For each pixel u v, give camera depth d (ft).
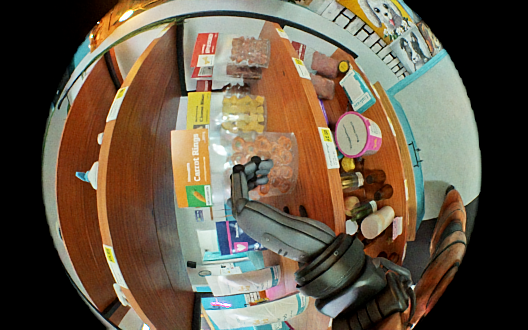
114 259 0.303
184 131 0.791
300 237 0.321
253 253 3.019
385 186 1.269
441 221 0.797
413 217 1.406
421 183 1.901
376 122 1.403
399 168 1.147
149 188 0.967
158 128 1.193
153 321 0.261
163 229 1.139
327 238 0.312
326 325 0.515
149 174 0.989
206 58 1.110
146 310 0.292
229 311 0.657
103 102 0.958
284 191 1.033
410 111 2.263
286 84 1.027
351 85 1.465
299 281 0.291
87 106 0.561
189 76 2.215
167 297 0.659
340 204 0.703
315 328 0.608
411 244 2.139
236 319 0.664
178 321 0.549
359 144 1.349
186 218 11.542
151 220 0.908
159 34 0.623
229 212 12.792
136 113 0.692
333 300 0.217
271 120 1.364
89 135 0.783
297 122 0.955
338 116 2.050
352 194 1.907
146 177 0.924
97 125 0.948
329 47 1.787
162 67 0.961
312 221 0.341
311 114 0.803
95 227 0.783
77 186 0.526
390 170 1.279
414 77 1.530
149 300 0.400
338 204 0.699
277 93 1.191
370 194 1.588
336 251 0.271
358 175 1.636
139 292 0.356
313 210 0.846
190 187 0.862
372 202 1.436
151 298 0.438
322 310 0.226
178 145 0.794
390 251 1.117
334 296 0.220
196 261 10.801
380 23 0.640
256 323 0.694
